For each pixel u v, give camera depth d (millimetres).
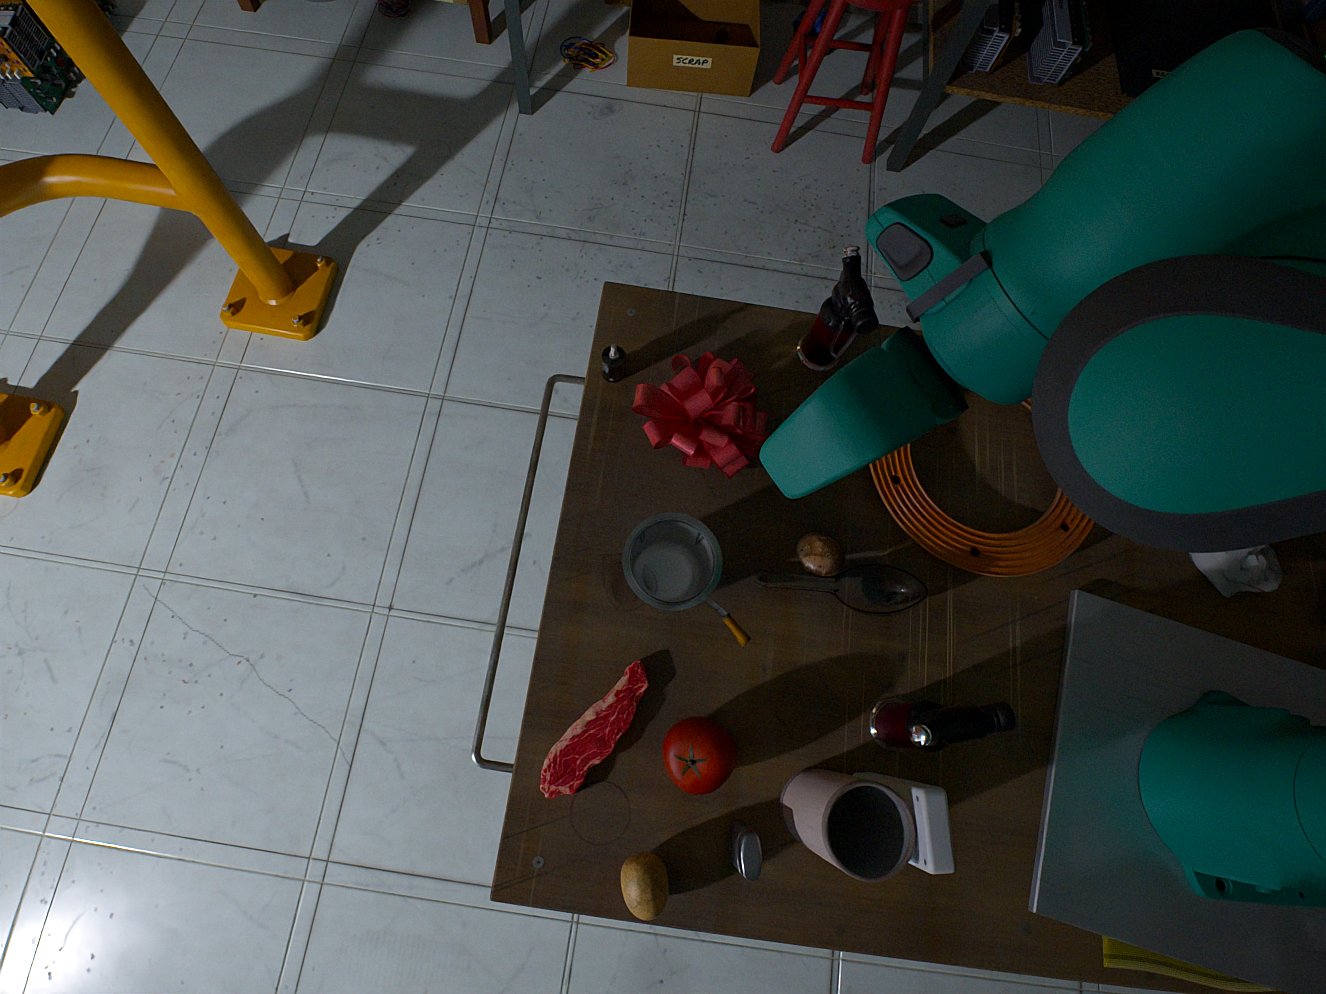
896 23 1576
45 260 1696
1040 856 606
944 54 1577
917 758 636
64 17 959
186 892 1290
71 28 975
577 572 674
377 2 2018
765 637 664
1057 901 593
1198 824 576
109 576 1465
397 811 1354
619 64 1987
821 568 653
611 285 776
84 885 1284
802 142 1931
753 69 1885
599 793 613
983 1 1443
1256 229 262
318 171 1818
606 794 613
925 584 688
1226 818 550
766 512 703
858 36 2073
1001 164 1945
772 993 1288
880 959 1314
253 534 1510
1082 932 596
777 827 612
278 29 1967
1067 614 685
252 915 1284
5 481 1467
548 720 630
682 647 657
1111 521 247
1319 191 246
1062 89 1666
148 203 1351
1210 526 218
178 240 1732
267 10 1989
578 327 1709
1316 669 669
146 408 1588
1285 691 661
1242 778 540
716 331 765
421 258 1749
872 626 672
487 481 1575
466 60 1963
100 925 1265
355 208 1787
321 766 1372
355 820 1345
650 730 632
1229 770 554
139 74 1092
